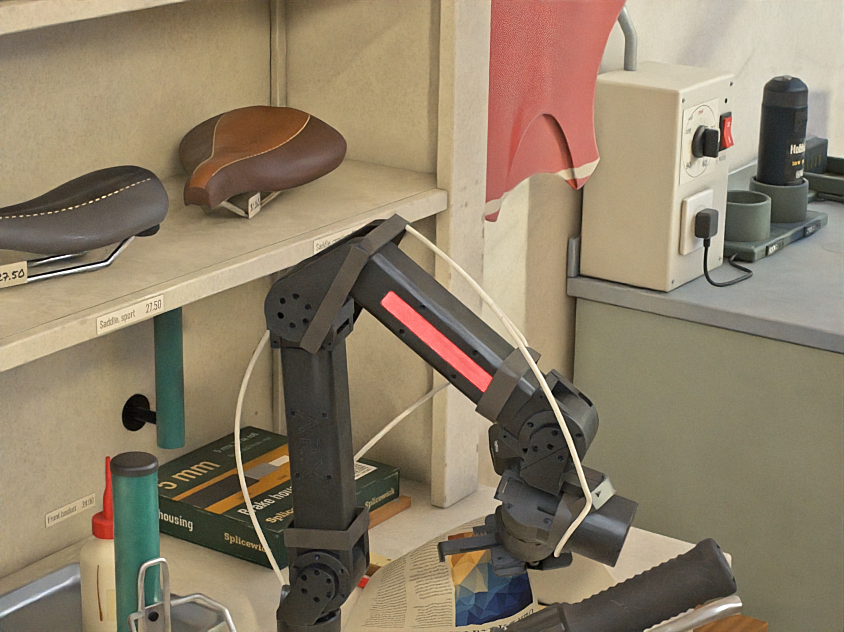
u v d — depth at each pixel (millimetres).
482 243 2200
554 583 1985
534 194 2842
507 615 1937
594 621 1128
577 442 1714
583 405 1745
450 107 2101
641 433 2965
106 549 1886
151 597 1618
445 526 2200
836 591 2841
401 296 1722
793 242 3160
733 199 3146
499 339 1750
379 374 2311
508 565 1853
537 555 1824
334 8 2216
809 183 3423
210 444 2299
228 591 2037
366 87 2218
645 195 2865
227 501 2143
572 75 2607
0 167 1949
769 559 2892
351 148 2251
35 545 2095
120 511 1591
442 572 1981
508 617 1935
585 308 2967
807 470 2820
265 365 2369
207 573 2076
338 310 1720
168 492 2164
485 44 2127
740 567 2924
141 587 1598
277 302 1738
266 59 2260
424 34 2155
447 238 2146
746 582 2924
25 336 1644
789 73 3498
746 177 3398
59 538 2124
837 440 2780
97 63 2033
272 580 2063
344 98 2239
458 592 1971
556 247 2925
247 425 2362
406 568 2001
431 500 2250
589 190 2917
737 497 2897
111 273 1818
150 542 1603
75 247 1775
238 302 2303
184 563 2098
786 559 2876
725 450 2889
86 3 1622
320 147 2061
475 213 2175
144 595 1613
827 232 3220
